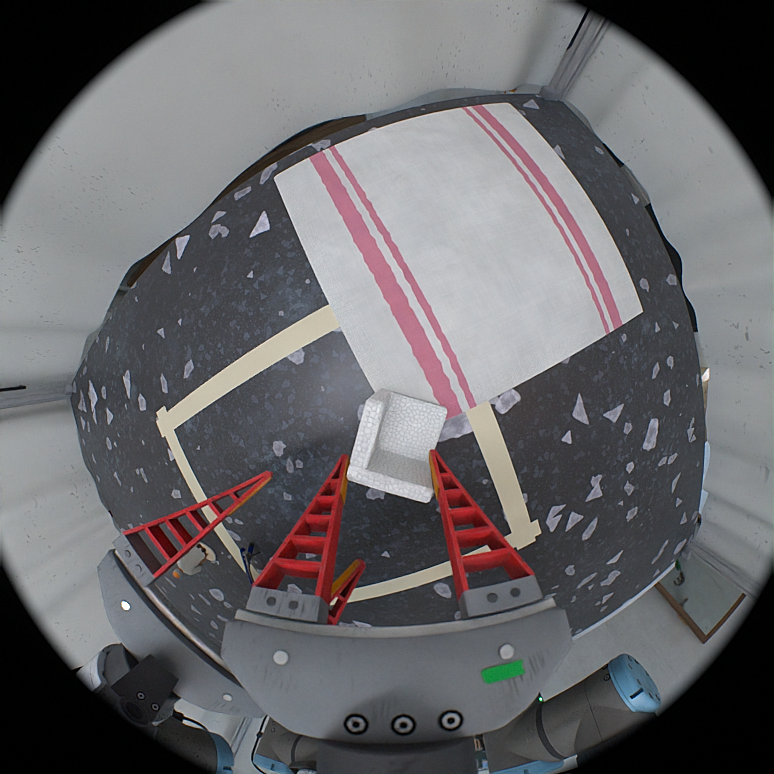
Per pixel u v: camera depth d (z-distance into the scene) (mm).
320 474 224
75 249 123
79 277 153
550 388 204
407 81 150
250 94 115
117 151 72
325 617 80
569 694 92
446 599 231
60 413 231
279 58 89
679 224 139
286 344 215
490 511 217
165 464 240
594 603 223
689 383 187
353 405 216
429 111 182
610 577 217
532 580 77
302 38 75
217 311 217
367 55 106
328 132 371
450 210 194
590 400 202
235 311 216
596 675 92
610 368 197
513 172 184
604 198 177
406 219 198
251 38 57
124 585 63
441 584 229
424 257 200
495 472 213
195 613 277
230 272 213
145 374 231
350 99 162
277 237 207
